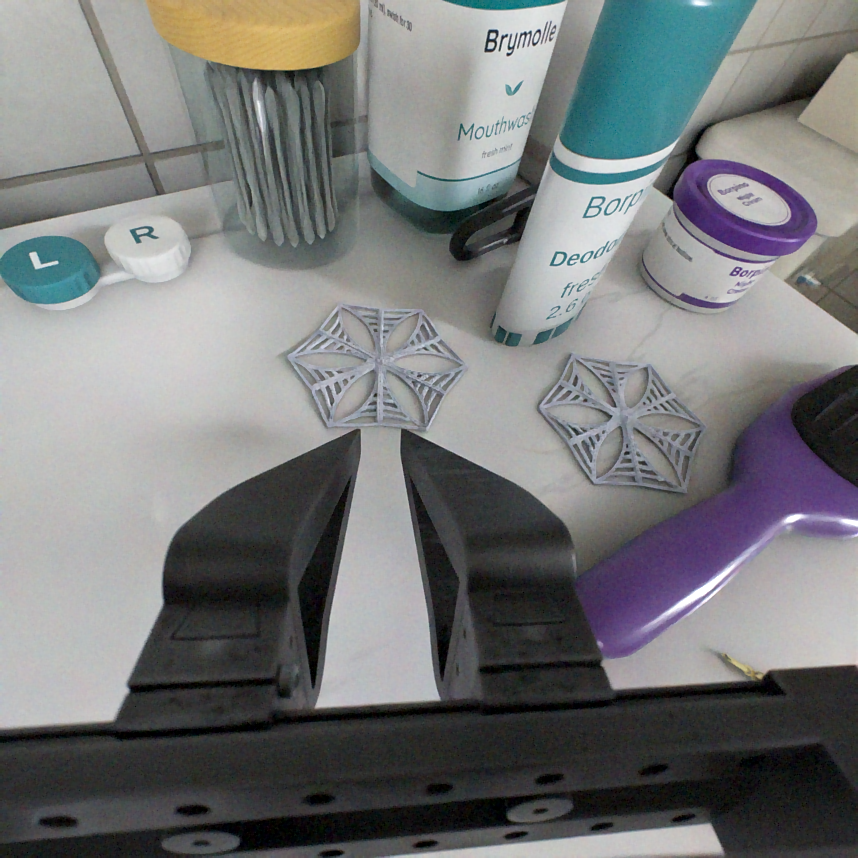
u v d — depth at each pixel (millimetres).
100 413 164
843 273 569
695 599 141
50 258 180
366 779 52
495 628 68
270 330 196
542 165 272
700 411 206
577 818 70
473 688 67
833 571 172
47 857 62
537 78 198
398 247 237
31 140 209
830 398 193
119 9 194
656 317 236
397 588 147
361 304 212
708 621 155
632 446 188
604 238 168
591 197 148
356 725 57
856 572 173
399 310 212
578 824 71
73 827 53
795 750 60
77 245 186
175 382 176
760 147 509
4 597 130
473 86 182
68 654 125
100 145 225
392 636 139
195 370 180
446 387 193
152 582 138
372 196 258
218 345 188
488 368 202
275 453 166
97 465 154
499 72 182
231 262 214
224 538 69
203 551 68
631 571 142
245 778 51
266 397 178
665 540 150
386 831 67
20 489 147
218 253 216
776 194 222
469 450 178
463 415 186
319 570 107
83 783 50
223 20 135
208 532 70
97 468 154
